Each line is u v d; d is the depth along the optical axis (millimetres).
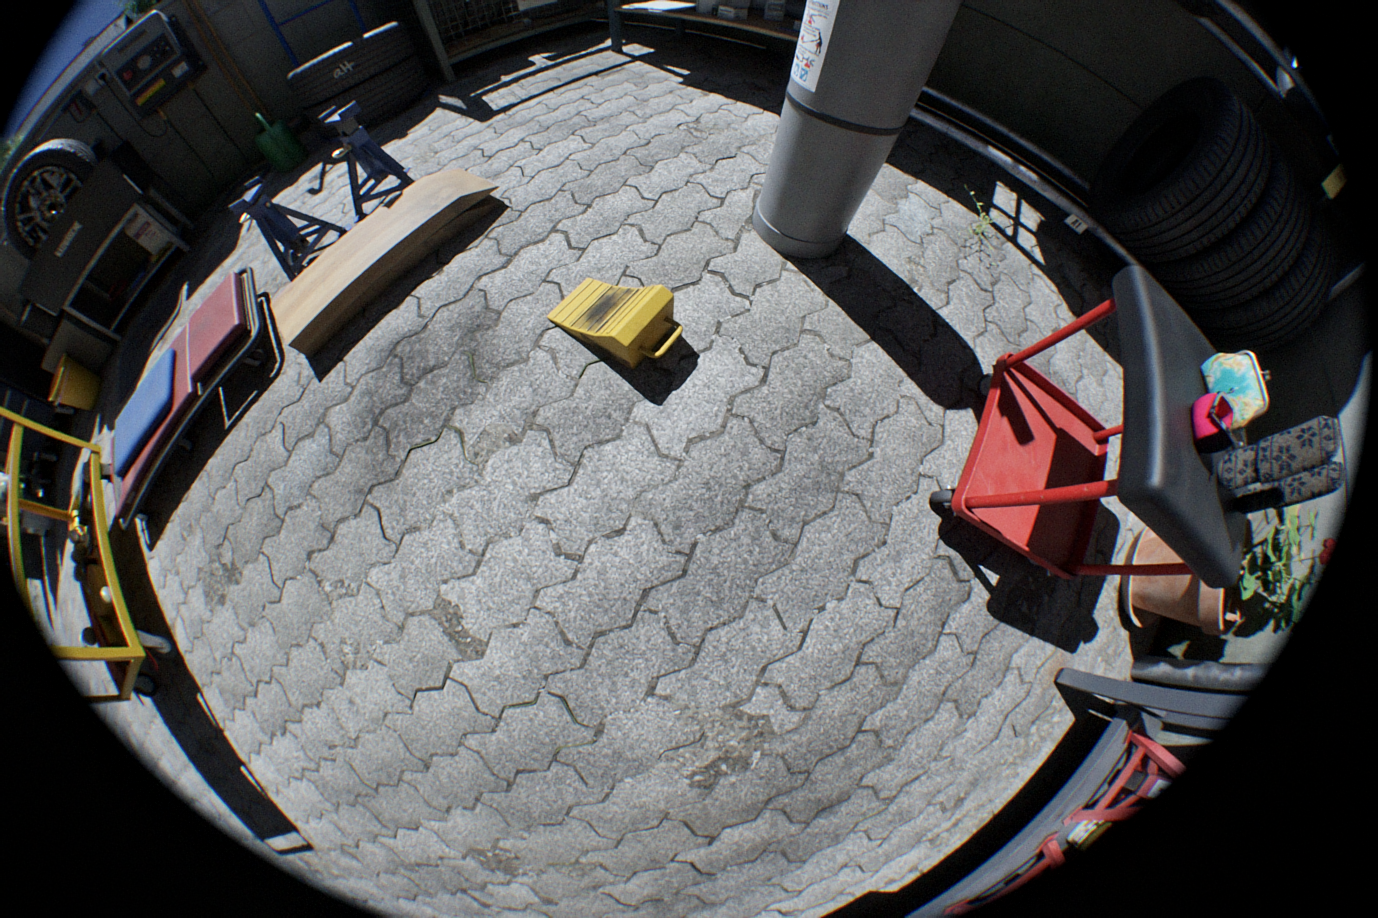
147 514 347
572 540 473
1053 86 716
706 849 170
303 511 457
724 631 407
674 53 1373
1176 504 111
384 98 1066
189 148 752
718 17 1030
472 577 437
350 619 373
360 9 1044
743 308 663
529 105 1096
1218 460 112
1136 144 515
